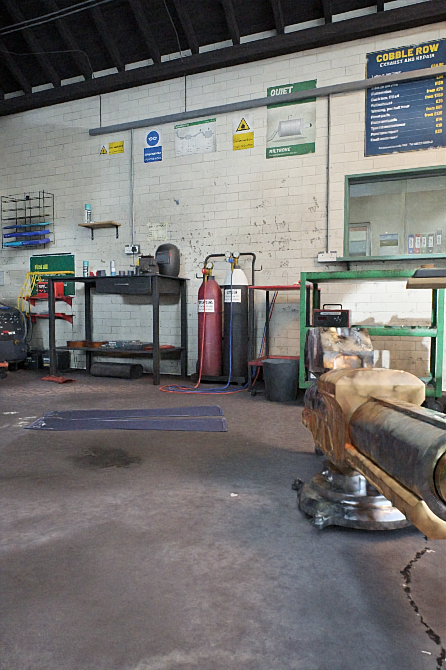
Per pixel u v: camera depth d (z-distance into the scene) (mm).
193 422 2385
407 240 6856
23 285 4606
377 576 1011
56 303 4646
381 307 3463
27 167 4695
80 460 1789
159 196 4131
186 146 4000
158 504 1387
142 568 1043
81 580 995
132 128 4177
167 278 3769
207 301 3618
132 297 4298
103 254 4396
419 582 988
